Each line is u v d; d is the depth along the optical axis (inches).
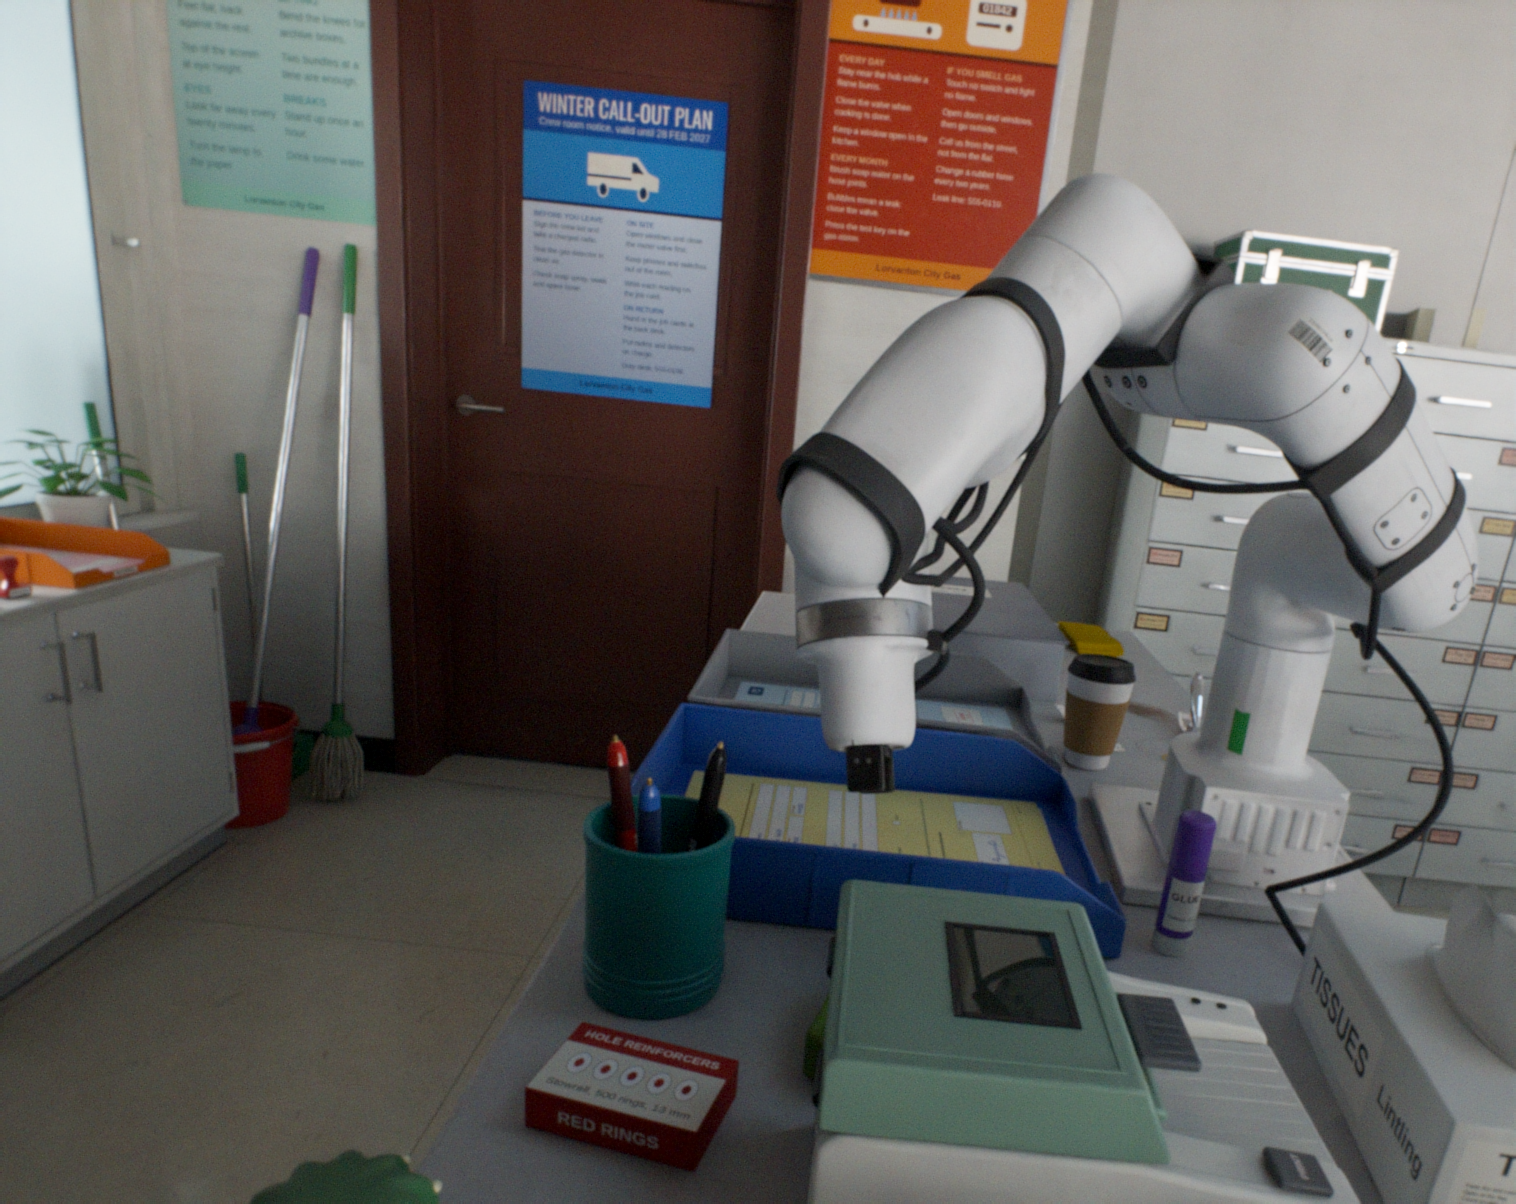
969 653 47.10
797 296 95.35
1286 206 100.41
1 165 78.00
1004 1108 13.20
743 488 108.39
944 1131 13.33
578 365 104.72
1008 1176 13.49
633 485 108.51
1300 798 28.95
